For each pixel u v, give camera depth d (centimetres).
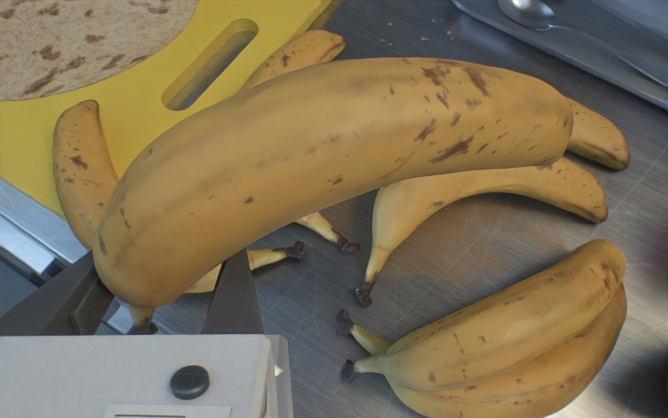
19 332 12.9
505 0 40.7
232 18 38.7
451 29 40.5
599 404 29.2
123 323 35.4
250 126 12.3
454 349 23.3
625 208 34.5
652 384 29.7
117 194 13.5
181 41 37.6
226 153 12.3
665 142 36.8
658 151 36.4
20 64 36.0
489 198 34.4
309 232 33.0
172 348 9.7
